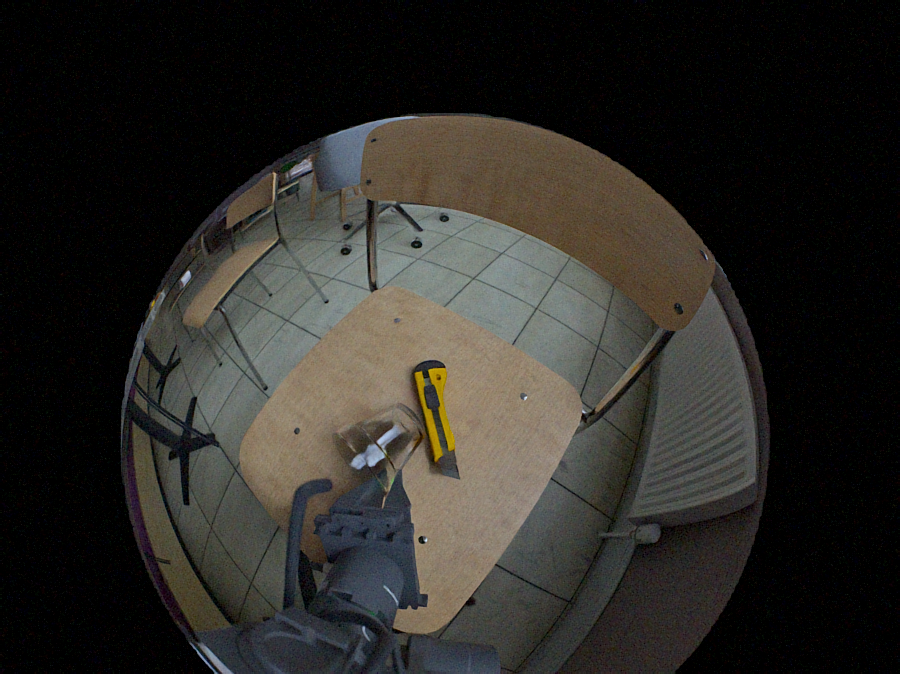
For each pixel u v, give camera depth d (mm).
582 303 997
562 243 190
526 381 355
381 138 108
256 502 725
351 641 74
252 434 327
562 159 86
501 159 126
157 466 725
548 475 316
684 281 109
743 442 183
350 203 1388
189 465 746
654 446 601
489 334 378
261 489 313
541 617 641
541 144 74
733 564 114
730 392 259
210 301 452
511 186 159
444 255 1064
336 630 83
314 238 1189
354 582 145
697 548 296
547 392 350
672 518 408
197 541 650
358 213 1046
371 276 385
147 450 599
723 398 295
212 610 449
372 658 62
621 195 86
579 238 172
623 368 898
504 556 702
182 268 1888
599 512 736
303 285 1020
